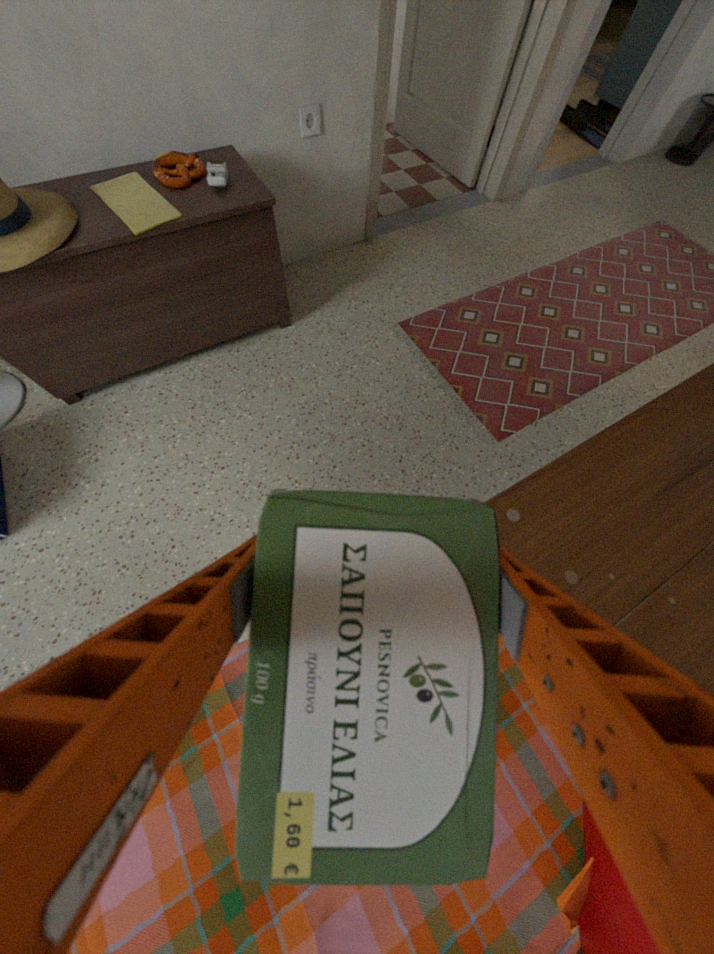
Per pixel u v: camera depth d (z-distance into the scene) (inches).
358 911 7.95
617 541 12.32
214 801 8.66
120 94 37.39
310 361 53.92
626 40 90.42
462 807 2.88
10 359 39.08
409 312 60.07
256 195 38.98
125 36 34.51
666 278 68.05
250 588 3.14
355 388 52.02
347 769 2.87
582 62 61.30
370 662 2.93
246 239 41.68
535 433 50.11
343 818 2.84
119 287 38.80
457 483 45.85
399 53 84.40
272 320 53.80
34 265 33.06
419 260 66.73
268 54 40.69
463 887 8.22
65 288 36.23
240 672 9.85
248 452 46.25
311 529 2.98
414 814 2.86
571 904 8.03
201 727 9.30
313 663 2.91
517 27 57.38
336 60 44.27
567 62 60.33
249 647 2.88
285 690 2.88
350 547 2.99
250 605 3.15
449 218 73.74
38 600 37.00
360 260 65.77
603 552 12.11
